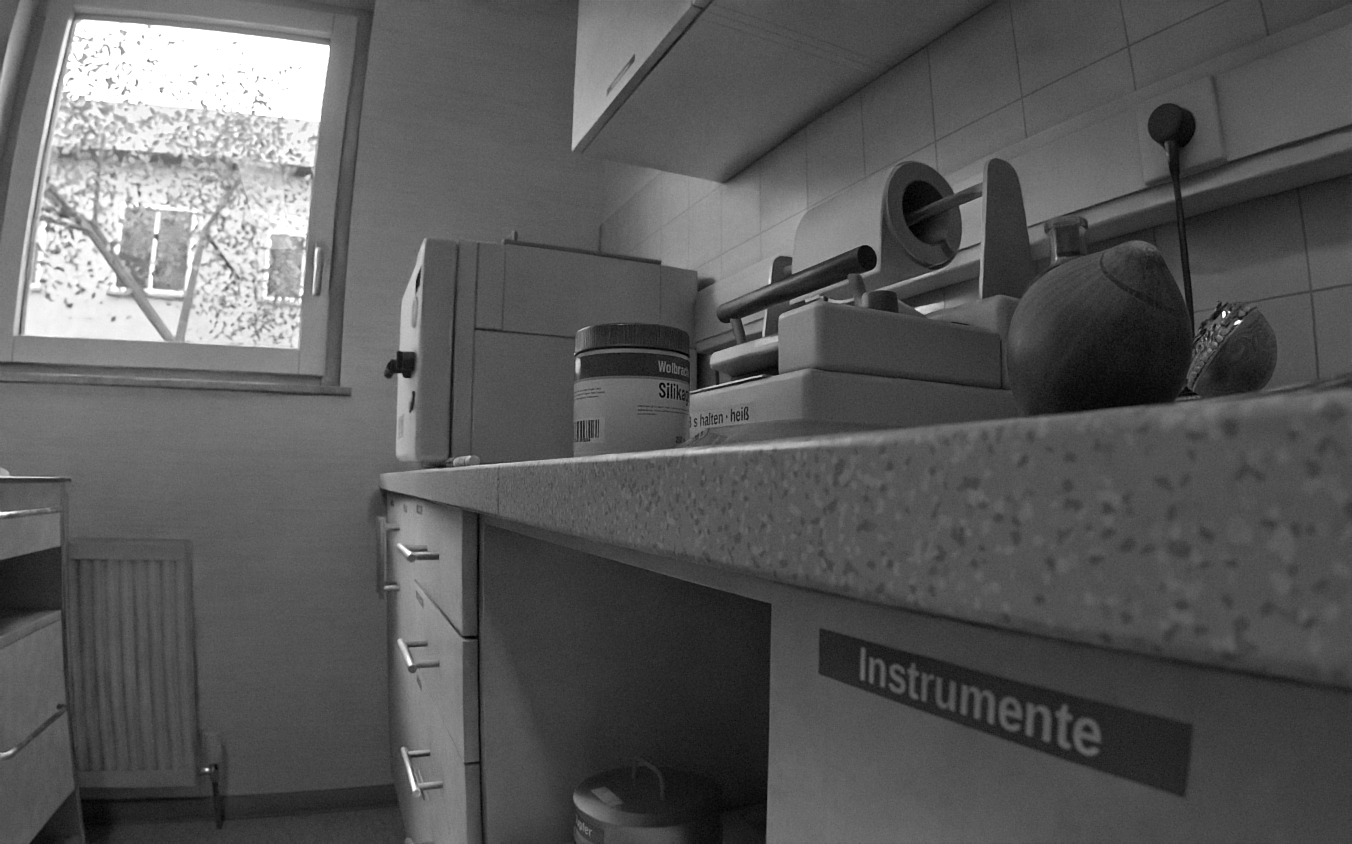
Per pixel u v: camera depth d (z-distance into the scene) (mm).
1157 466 103
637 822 624
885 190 666
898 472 158
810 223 775
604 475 324
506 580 783
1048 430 123
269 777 1711
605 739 824
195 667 1651
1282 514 85
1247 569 90
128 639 1504
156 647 1532
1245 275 576
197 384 1652
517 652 785
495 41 2049
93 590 1475
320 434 1815
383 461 1883
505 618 781
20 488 1092
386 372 1428
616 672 833
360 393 1863
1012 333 272
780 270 900
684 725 868
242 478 1726
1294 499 84
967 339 520
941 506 146
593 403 477
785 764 227
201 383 1656
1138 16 656
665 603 864
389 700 1821
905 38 936
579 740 810
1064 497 119
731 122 1212
